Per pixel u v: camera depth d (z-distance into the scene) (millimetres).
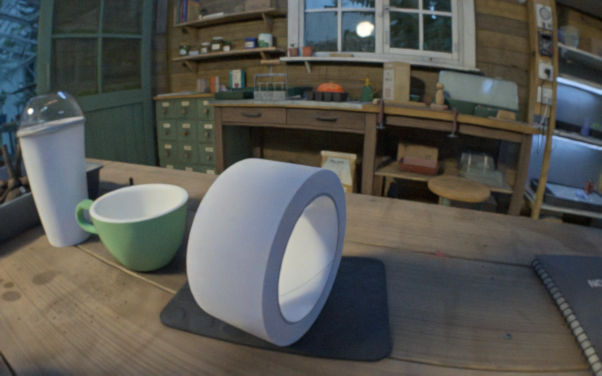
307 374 167
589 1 1040
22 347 144
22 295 197
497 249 298
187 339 189
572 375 122
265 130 2503
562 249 281
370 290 242
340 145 2311
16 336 151
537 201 1447
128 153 2388
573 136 1250
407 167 1707
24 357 136
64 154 262
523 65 1612
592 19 1217
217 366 169
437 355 173
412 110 1491
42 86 1506
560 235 315
